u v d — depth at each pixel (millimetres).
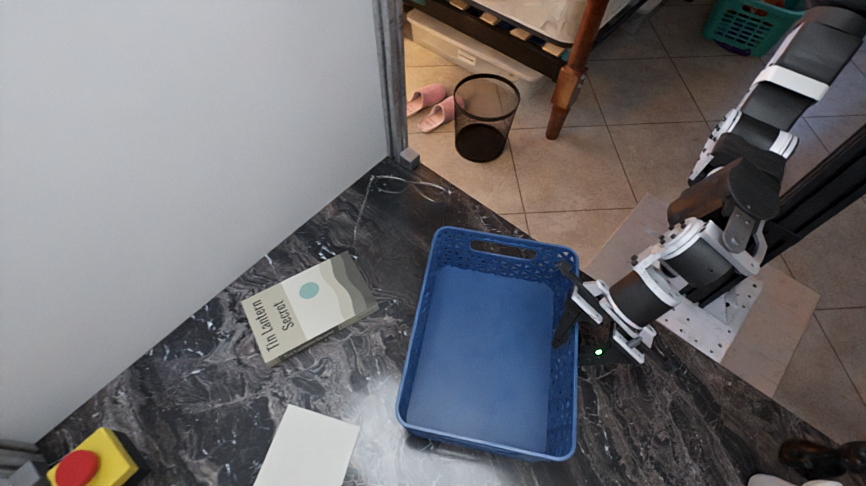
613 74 2200
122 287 552
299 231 768
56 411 586
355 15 590
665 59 2264
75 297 509
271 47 518
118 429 599
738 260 437
